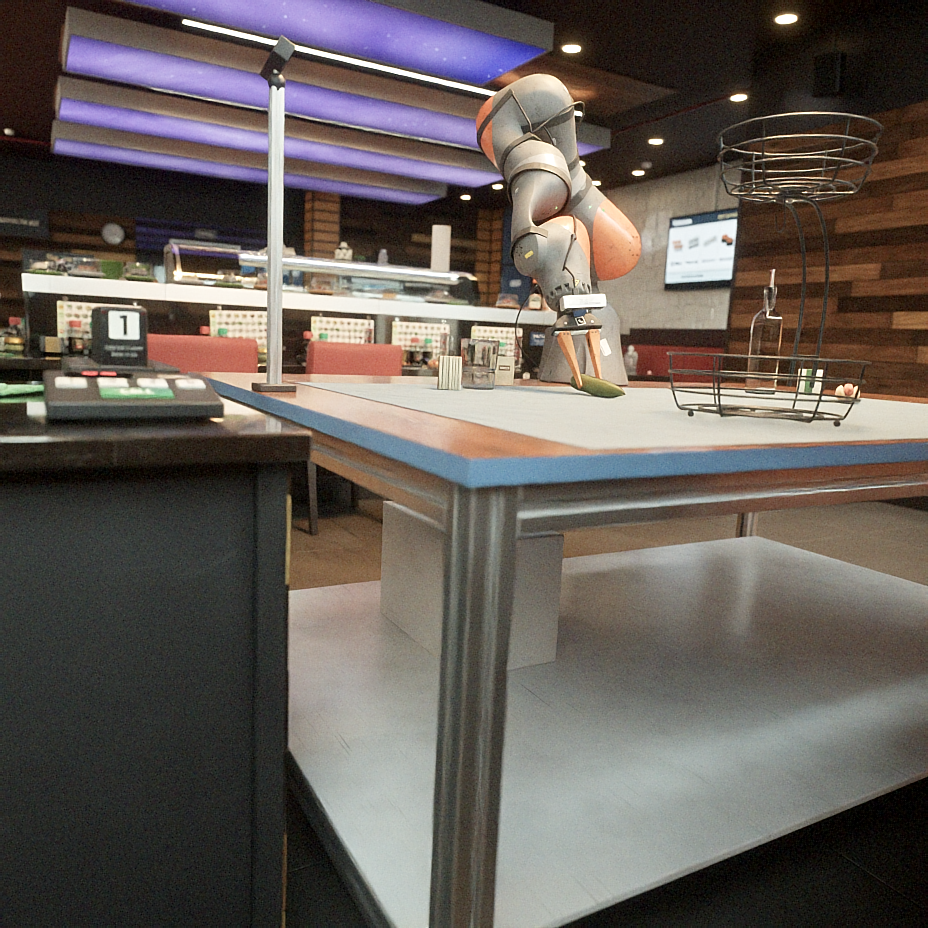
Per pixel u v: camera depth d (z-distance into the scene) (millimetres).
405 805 1041
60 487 725
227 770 850
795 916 1199
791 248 5294
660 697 1403
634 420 1044
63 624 745
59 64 6463
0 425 719
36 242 10376
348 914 1159
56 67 6542
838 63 4718
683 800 1083
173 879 839
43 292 3262
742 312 5676
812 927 1177
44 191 10325
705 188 8965
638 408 1265
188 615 802
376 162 8203
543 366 2192
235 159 8599
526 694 1389
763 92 5448
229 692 837
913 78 4530
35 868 767
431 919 752
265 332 3730
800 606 1956
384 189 9664
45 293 3266
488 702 700
